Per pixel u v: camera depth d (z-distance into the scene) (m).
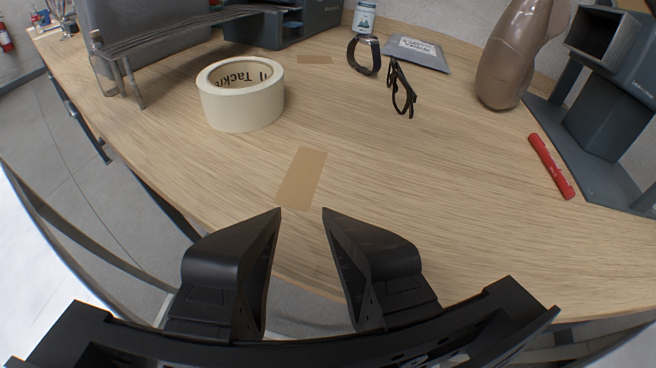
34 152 0.564
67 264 0.059
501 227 0.168
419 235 0.155
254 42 0.410
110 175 0.795
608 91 0.276
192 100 0.232
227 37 0.419
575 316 0.091
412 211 0.173
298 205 0.157
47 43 0.289
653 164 0.450
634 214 0.188
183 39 0.343
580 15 0.290
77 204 0.563
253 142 0.201
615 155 0.296
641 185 0.486
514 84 0.308
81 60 0.250
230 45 0.406
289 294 0.700
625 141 0.273
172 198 0.129
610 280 0.110
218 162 0.170
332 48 0.478
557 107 0.512
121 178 0.818
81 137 0.873
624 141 0.274
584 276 0.119
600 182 0.241
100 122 0.154
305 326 0.606
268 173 0.176
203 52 0.358
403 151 0.235
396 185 0.194
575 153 0.303
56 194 0.515
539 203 0.198
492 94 0.339
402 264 0.063
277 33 0.386
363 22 0.594
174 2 0.284
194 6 0.335
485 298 0.051
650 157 0.472
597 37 0.269
